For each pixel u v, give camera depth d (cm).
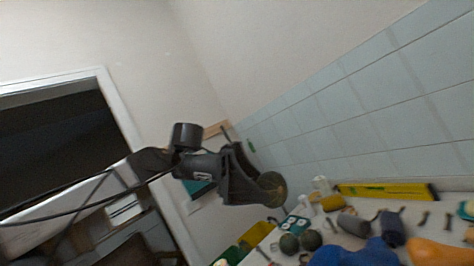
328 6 61.3
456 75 46.0
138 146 105.9
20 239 25.7
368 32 55.9
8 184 231.5
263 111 106.5
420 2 46.0
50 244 224.7
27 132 251.9
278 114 98.2
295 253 61.3
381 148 65.5
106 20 117.9
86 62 106.4
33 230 26.7
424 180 58.4
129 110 109.9
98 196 30.9
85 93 237.5
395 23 50.7
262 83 98.7
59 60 100.8
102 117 295.8
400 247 46.4
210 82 139.9
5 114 203.3
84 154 272.9
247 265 67.2
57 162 257.2
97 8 117.4
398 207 58.4
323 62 69.7
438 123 51.8
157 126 114.7
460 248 36.4
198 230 109.2
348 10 57.6
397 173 64.6
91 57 108.3
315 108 79.8
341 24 60.5
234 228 118.9
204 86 137.0
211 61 128.0
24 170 241.0
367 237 52.7
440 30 45.2
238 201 33.9
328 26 63.6
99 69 107.4
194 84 133.8
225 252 107.4
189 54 138.6
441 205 51.9
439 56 47.0
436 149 54.3
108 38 115.5
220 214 117.4
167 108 120.5
